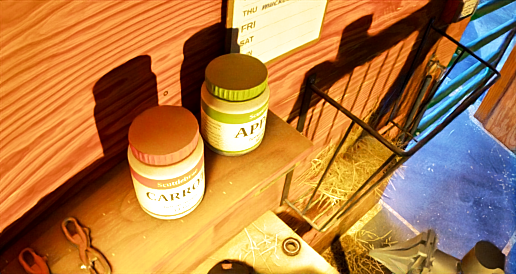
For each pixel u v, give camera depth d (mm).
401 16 922
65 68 403
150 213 559
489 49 3379
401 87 1303
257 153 640
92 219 554
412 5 915
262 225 1185
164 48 502
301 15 632
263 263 1134
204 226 577
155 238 556
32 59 357
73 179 545
